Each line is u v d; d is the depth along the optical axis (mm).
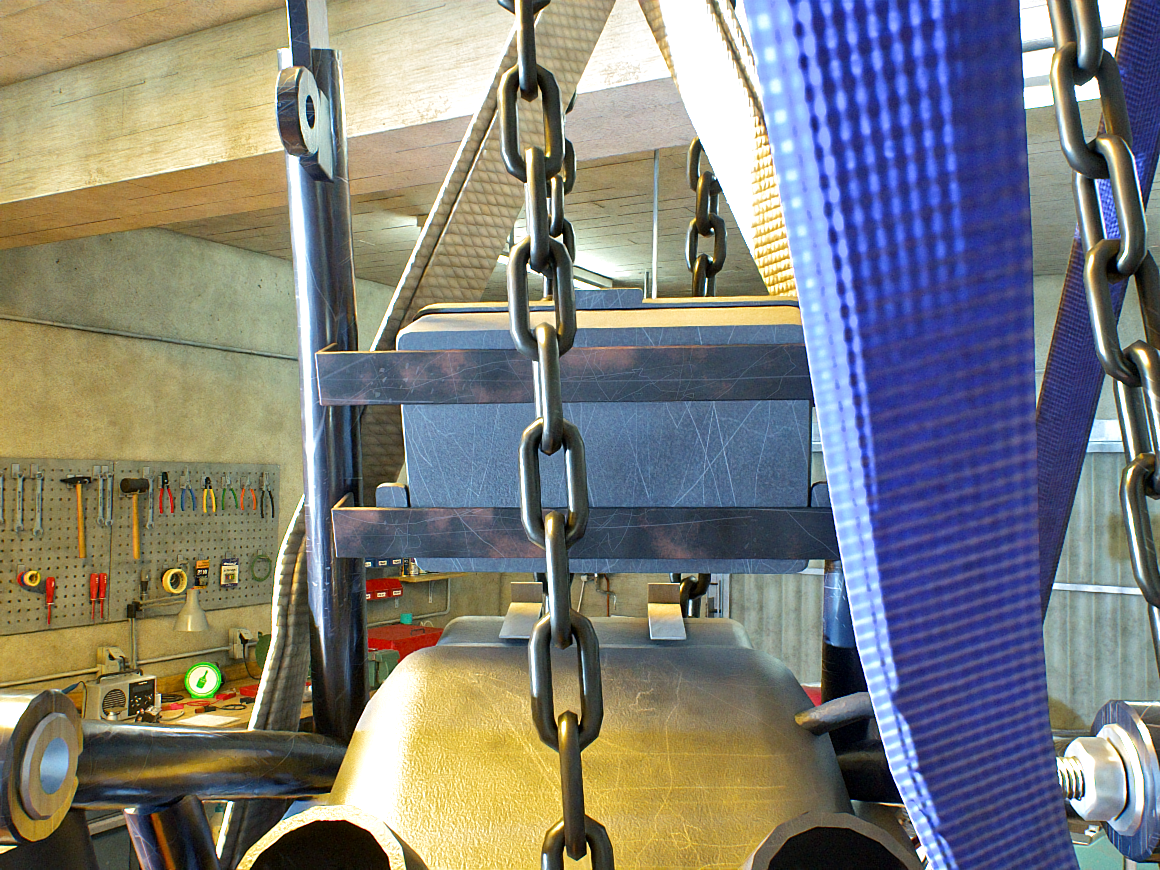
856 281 119
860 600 150
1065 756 254
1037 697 167
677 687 384
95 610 4326
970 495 139
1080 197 254
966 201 113
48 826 257
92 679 4328
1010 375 128
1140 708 244
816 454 5844
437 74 2174
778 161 112
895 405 130
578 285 5356
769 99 108
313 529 427
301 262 410
